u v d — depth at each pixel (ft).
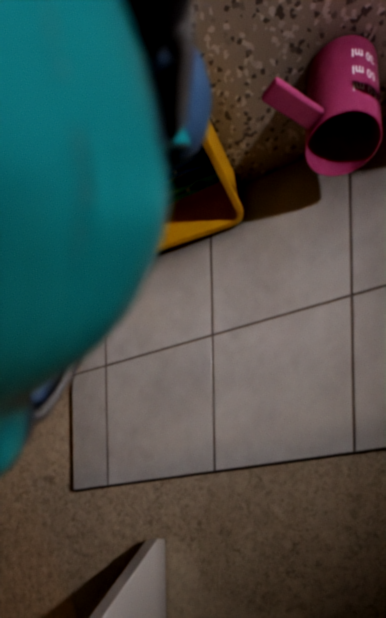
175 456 1.838
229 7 1.171
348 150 1.403
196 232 1.732
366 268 1.504
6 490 2.319
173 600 1.877
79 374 2.062
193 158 1.536
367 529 1.533
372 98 1.236
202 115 0.258
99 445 2.013
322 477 1.599
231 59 1.289
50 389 0.252
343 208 1.536
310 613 1.622
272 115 1.447
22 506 2.268
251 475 1.719
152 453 1.887
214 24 1.207
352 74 1.224
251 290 1.686
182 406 1.821
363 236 1.507
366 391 1.506
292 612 1.651
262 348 1.668
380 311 1.485
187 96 0.208
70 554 2.128
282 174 1.630
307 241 1.591
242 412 1.705
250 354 1.689
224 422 1.739
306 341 1.595
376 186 1.488
